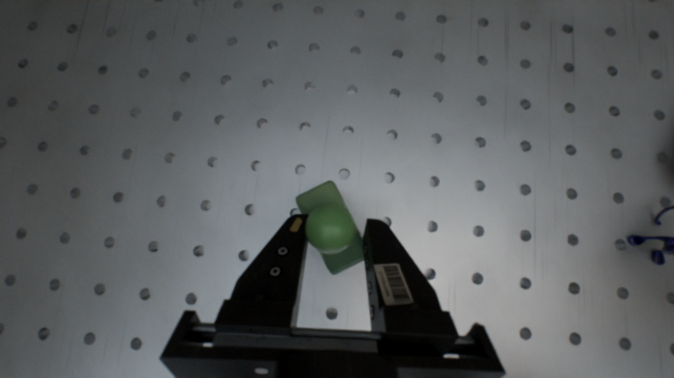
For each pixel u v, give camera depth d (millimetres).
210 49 293
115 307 258
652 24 290
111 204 272
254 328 108
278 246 153
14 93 290
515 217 264
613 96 280
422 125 278
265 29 296
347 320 254
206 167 276
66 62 294
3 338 256
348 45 292
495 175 270
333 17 297
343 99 283
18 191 275
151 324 256
